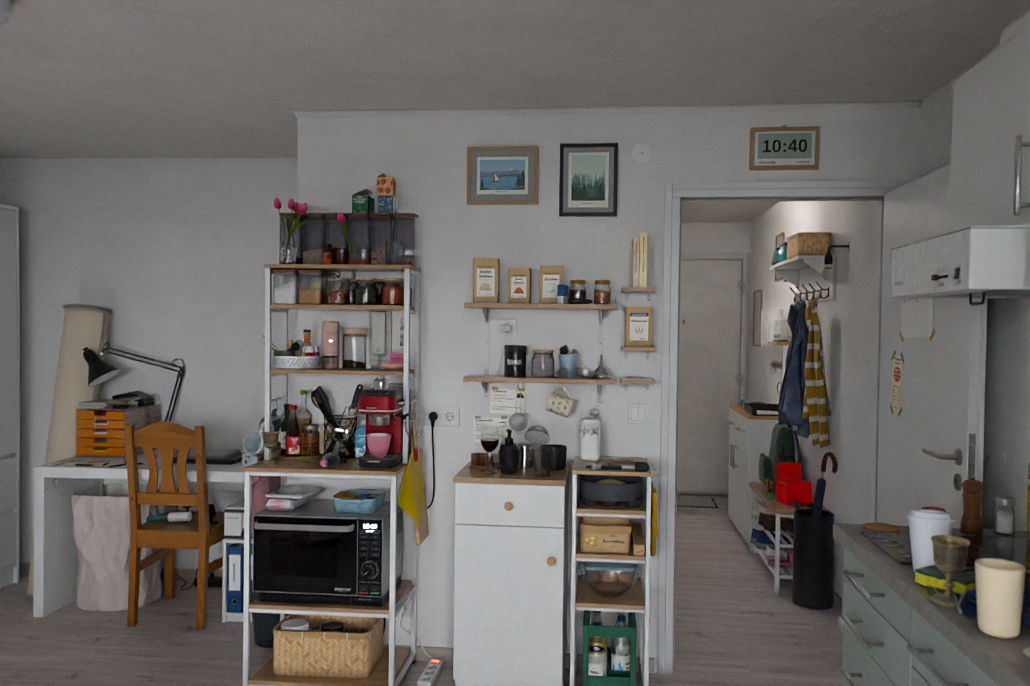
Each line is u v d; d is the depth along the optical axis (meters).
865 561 2.029
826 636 3.988
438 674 3.443
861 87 3.192
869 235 3.735
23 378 4.833
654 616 3.538
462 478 3.209
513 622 3.213
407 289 3.374
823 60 2.878
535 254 3.551
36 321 4.817
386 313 3.600
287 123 3.860
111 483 4.603
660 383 3.512
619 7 2.420
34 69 3.111
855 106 3.401
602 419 3.531
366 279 3.401
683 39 2.680
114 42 2.793
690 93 3.288
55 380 4.815
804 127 3.407
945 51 2.783
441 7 2.436
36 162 4.794
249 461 4.112
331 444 3.488
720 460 7.281
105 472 4.086
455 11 2.465
